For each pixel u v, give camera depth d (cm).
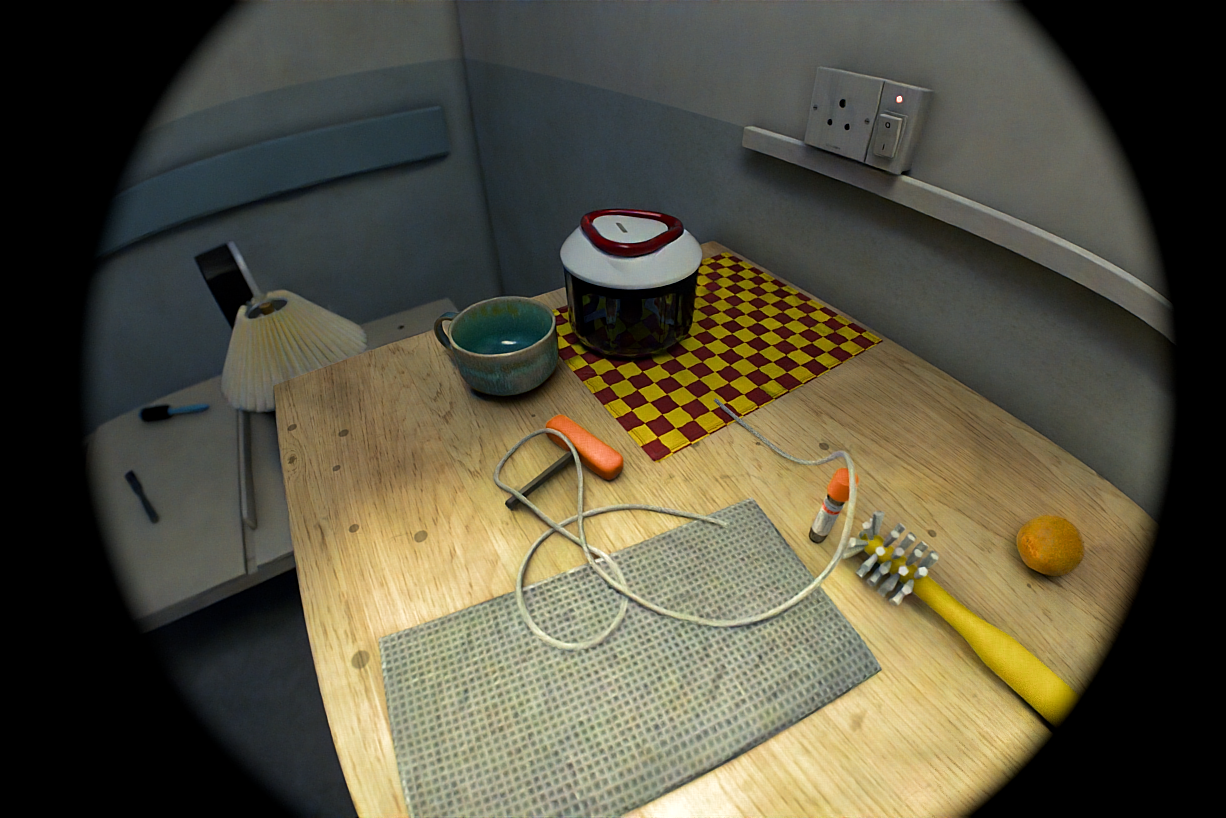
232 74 108.5
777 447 43.3
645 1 68.4
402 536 36.8
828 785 24.3
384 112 137.4
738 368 52.3
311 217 142.3
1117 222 32.6
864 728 26.5
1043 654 28.7
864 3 43.2
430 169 155.1
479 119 147.3
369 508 38.7
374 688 28.2
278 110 120.9
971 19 35.7
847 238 56.7
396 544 36.2
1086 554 34.2
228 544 93.7
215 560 90.6
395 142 140.4
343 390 49.7
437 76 139.8
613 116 87.3
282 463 42.1
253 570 90.8
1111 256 34.1
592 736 26.4
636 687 28.5
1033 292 41.1
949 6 36.7
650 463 42.4
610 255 46.1
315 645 30.0
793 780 24.6
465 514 38.4
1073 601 31.3
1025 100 35.2
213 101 109.4
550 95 103.9
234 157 117.5
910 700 27.5
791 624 31.3
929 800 22.9
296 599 119.8
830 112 49.1
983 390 48.9
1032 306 41.7
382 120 134.8
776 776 24.9
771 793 24.2
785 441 44.4
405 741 25.7
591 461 40.4
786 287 65.6
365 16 119.6
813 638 30.5
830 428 45.6
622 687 28.5
